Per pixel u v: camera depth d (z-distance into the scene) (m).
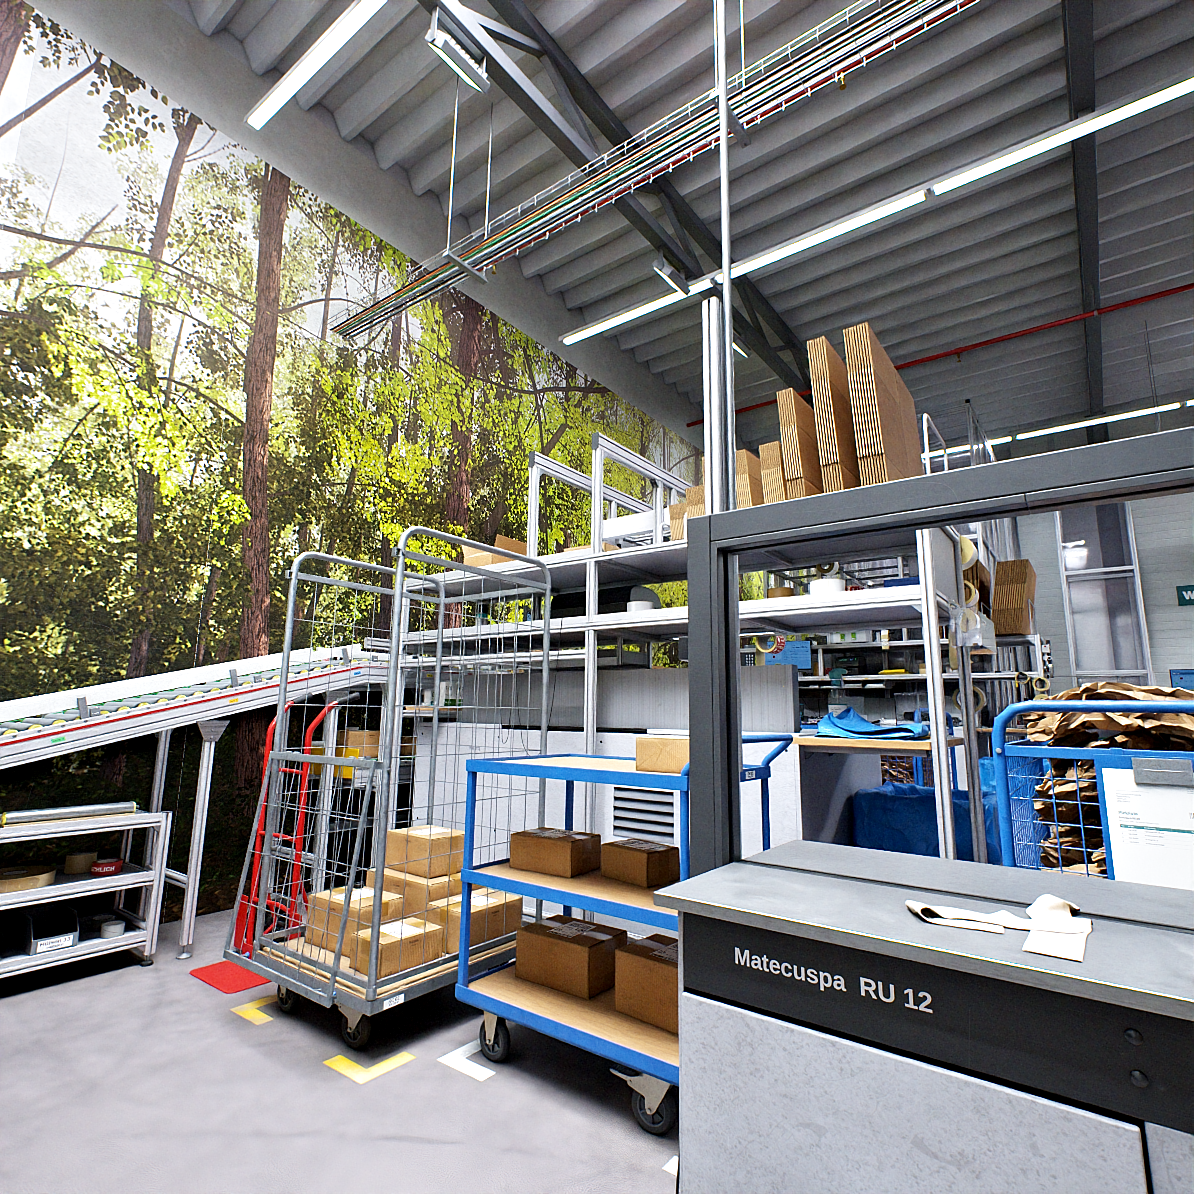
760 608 2.512
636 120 4.655
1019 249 5.728
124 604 3.395
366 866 4.330
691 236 5.484
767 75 2.458
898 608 2.461
